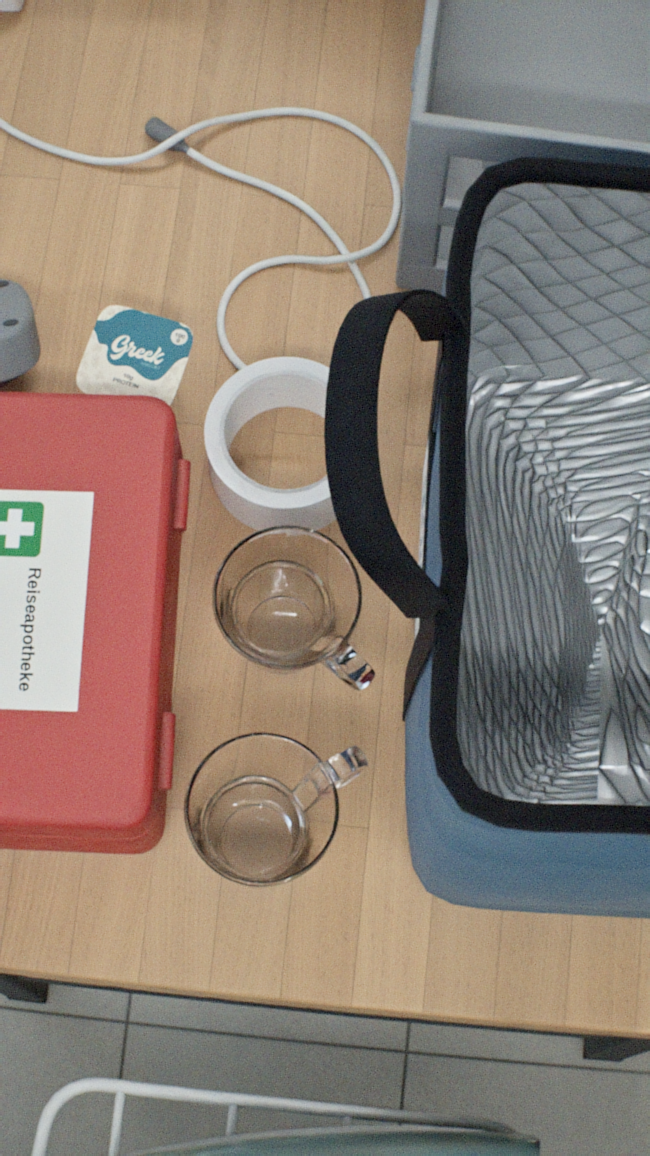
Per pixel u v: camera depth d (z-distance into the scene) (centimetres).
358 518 77.1
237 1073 183.5
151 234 117.3
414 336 115.1
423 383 114.0
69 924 103.1
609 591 108.7
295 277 116.4
